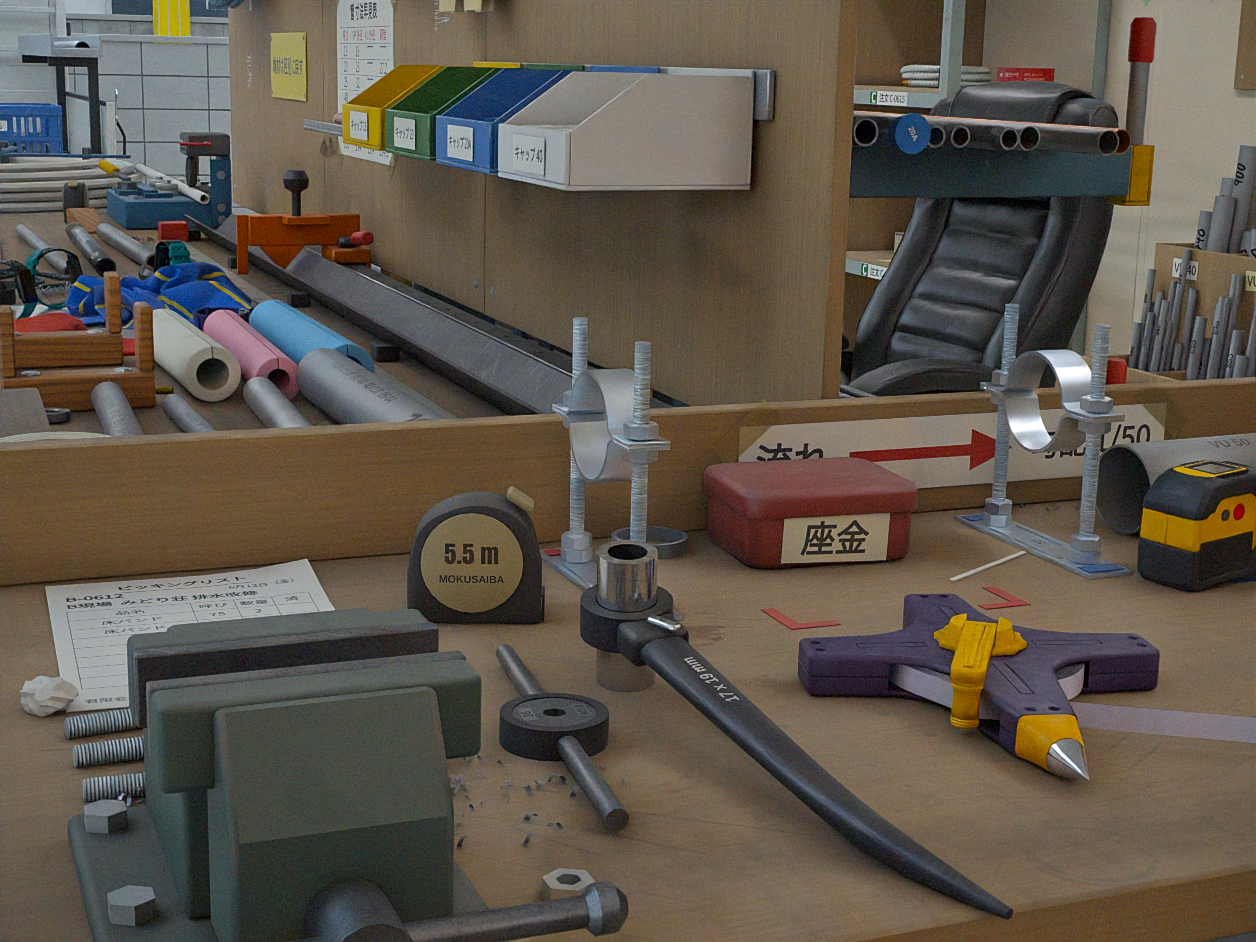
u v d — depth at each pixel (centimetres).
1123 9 478.3
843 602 103.2
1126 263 483.6
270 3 289.6
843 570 109.8
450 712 56.4
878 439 121.7
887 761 79.7
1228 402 132.4
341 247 233.9
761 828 72.4
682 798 75.1
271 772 53.2
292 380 152.5
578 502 108.7
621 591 85.8
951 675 82.5
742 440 117.8
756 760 75.3
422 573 96.5
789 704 86.5
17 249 264.2
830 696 87.7
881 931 64.1
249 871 52.5
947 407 123.4
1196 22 452.1
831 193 121.1
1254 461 120.9
